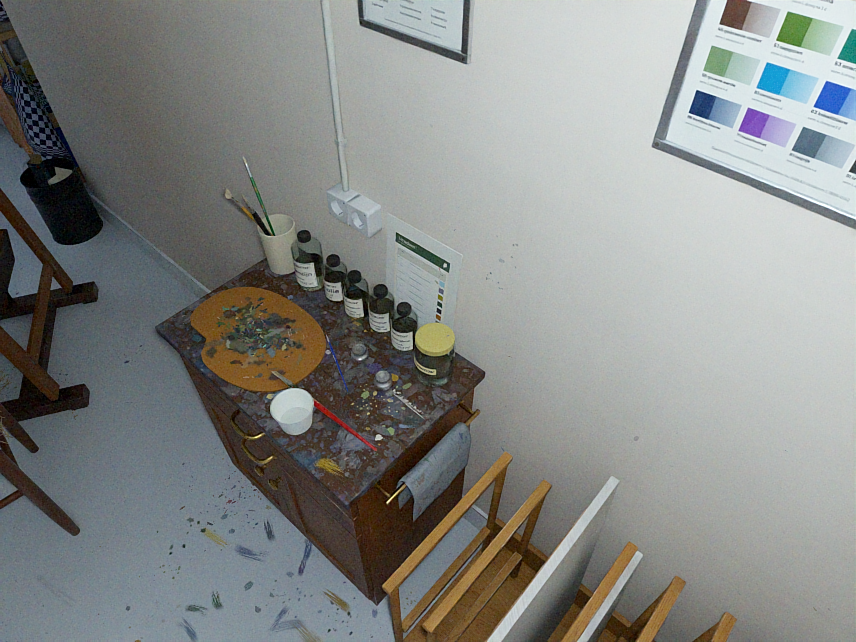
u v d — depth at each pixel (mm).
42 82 2478
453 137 999
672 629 1426
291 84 1234
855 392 754
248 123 1452
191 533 1872
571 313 1044
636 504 1235
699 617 1312
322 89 1171
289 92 1255
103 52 1832
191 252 2354
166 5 1402
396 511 1417
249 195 1681
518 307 1137
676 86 684
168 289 2641
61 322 2504
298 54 1159
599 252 922
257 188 1621
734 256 768
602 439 1189
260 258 1890
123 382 2284
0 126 3677
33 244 2297
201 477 2007
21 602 1719
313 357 1359
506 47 827
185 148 1808
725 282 798
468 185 1040
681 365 936
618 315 970
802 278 720
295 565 1804
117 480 1998
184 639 1657
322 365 1349
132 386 2271
